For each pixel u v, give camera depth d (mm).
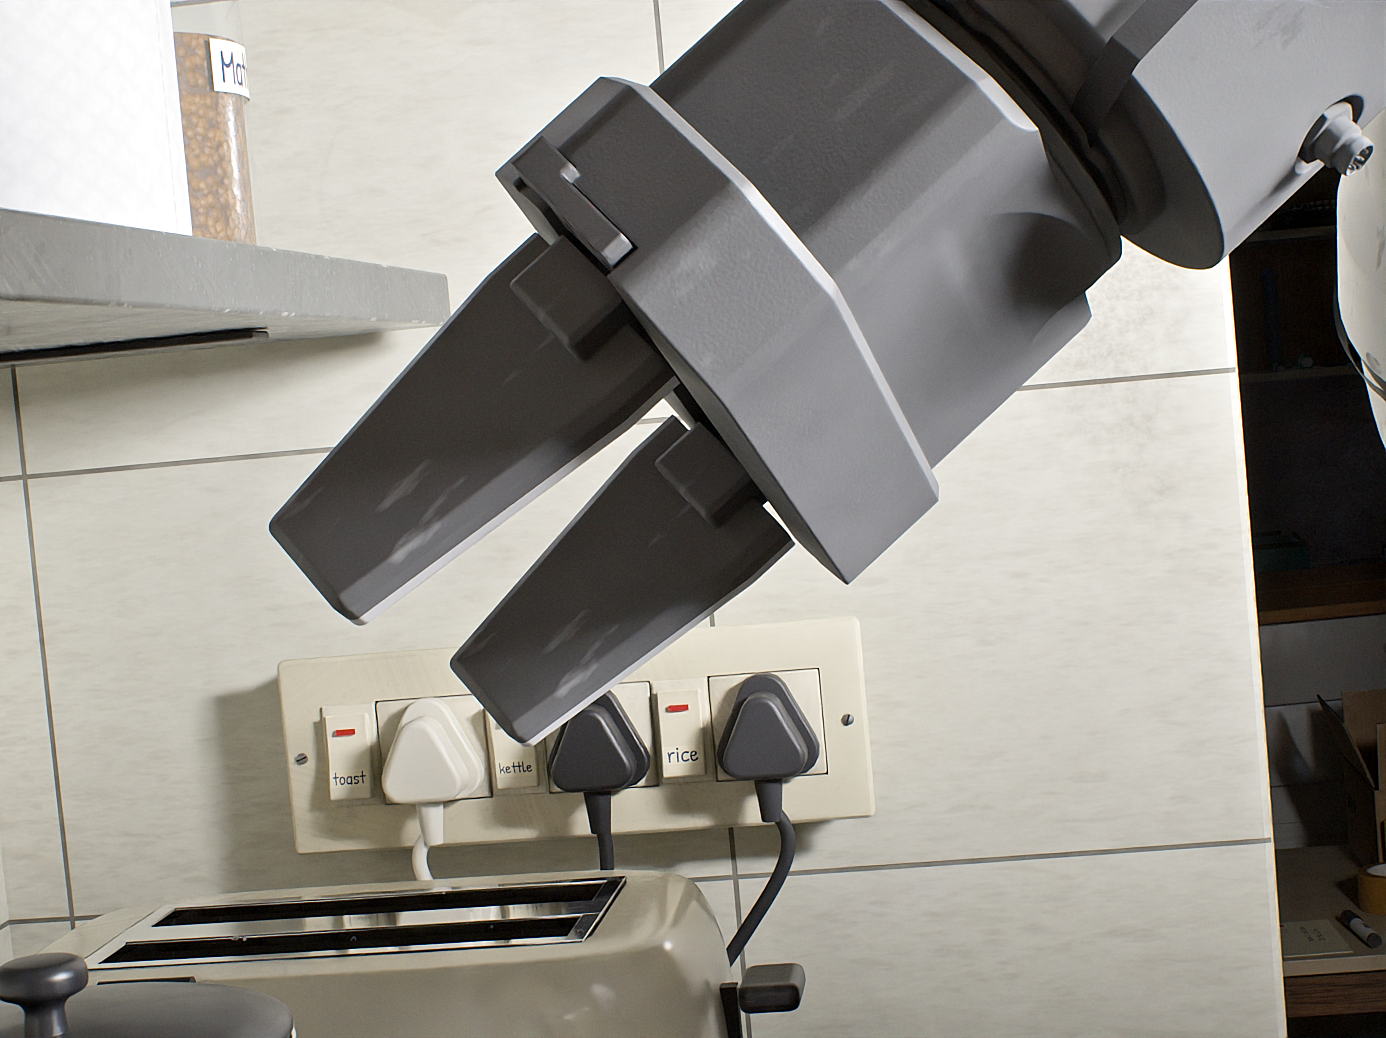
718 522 426
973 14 379
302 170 1057
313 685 1038
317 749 1040
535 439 356
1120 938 1038
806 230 356
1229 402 1017
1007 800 1039
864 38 364
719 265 344
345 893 942
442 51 1047
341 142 1054
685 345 346
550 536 1055
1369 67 379
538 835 1031
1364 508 5094
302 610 1070
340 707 1036
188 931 892
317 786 1041
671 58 1035
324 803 1041
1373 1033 3763
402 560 356
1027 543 1031
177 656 1078
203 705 1079
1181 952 1035
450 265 1052
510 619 433
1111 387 1023
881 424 391
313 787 1041
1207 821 1030
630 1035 802
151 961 847
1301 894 3195
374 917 889
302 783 1042
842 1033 1054
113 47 703
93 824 1088
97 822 1088
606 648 426
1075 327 423
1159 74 362
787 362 354
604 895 892
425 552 357
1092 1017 1041
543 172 348
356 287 871
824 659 1012
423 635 1065
